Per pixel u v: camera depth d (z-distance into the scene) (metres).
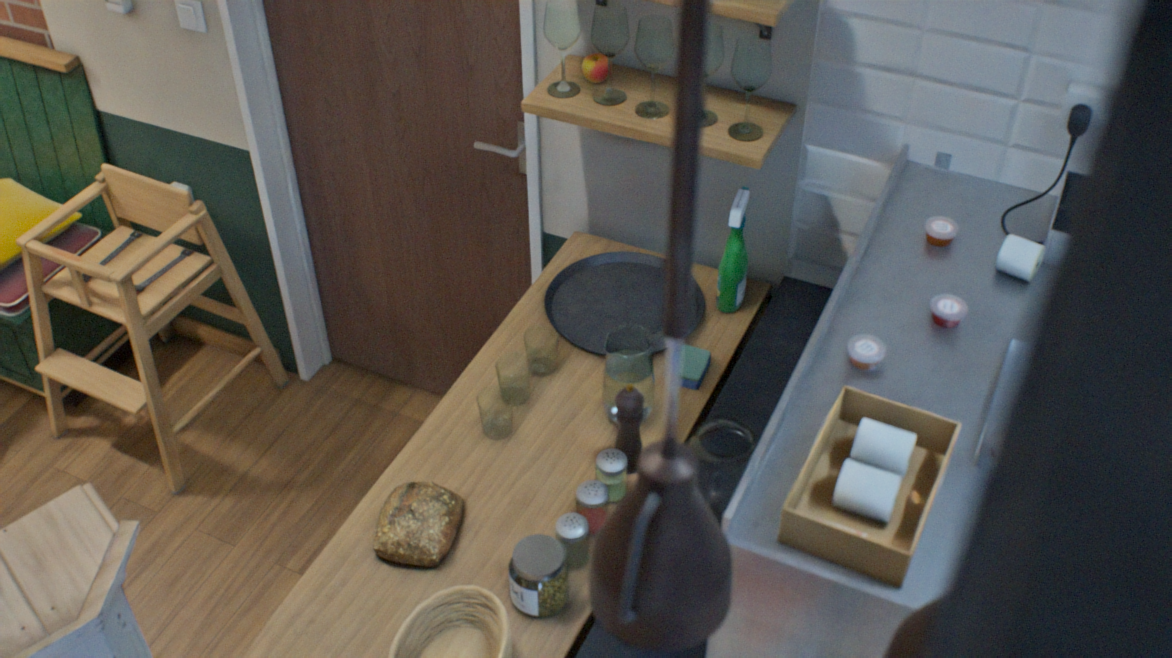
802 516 1.599
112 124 3.465
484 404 2.433
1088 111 2.082
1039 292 0.391
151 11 3.096
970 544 0.475
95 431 3.653
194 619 3.127
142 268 3.361
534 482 2.273
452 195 3.174
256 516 3.389
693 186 1.041
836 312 2.023
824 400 1.865
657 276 2.728
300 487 3.468
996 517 0.460
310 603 2.072
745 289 2.694
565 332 2.588
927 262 2.121
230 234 3.535
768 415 2.367
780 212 2.600
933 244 2.154
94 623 1.904
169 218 3.345
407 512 2.120
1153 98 0.294
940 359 1.931
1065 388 0.217
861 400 1.781
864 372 1.911
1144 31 0.321
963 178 2.319
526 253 3.184
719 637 1.809
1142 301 0.235
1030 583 0.185
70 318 3.600
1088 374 0.220
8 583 1.947
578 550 2.149
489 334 3.455
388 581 2.105
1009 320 2.000
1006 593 0.183
